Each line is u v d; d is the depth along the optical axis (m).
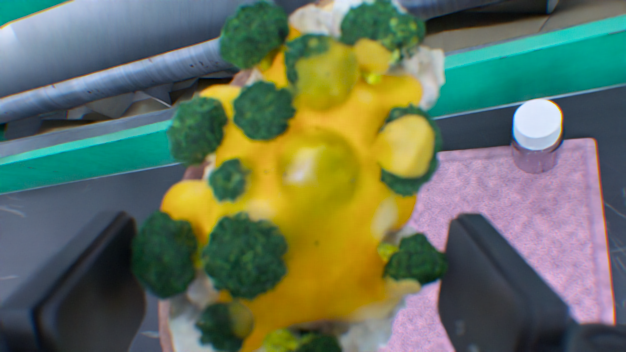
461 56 0.337
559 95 0.383
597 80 0.358
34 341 0.069
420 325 0.381
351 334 0.114
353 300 0.107
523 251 0.358
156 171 0.581
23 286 0.073
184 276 0.096
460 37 0.672
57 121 1.121
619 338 0.070
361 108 0.102
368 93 0.105
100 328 0.087
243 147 0.097
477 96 0.385
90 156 0.550
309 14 0.116
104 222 0.095
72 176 0.640
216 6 0.634
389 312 0.115
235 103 0.092
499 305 0.081
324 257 0.097
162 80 0.740
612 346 0.068
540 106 0.299
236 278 0.088
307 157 0.088
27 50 0.778
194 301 0.109
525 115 0.302
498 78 0.354
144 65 0.722
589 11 0.676
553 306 0.071
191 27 0.662
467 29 0.680
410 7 0.563
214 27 0.651
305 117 0.097
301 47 0.094
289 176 0.089
